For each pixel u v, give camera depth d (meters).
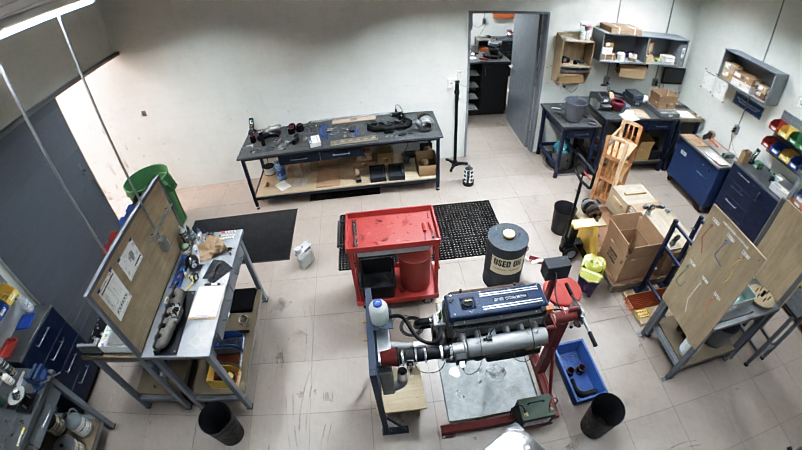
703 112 4.635
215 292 2.656
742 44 3.677
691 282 2.486
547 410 2.517
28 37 2.538
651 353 3.020
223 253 2.973
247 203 4.997
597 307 3.463
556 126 4.918
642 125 4.644
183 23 3.888
